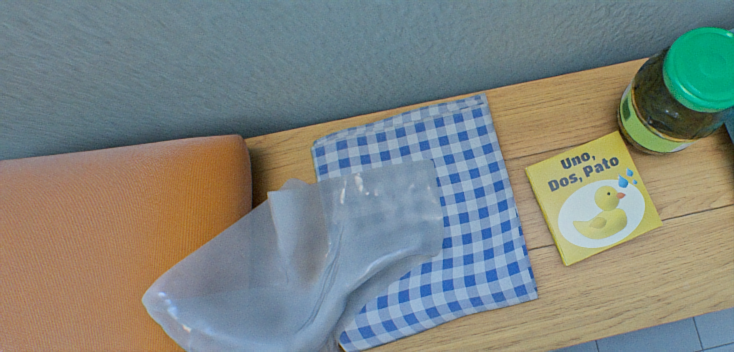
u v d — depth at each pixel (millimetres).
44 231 246
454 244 322
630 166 330
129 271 242
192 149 277
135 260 244
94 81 249
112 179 256
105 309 236
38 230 246
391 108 398
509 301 296
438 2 246
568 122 358
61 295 237
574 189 326
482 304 295
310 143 353
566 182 327
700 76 231
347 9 233
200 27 221
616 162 331
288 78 297
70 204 250
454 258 314
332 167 334
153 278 245
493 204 325
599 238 317
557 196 324
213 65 259
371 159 335
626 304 322
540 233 335
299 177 346
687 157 351
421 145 338
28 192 253
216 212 278
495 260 302
